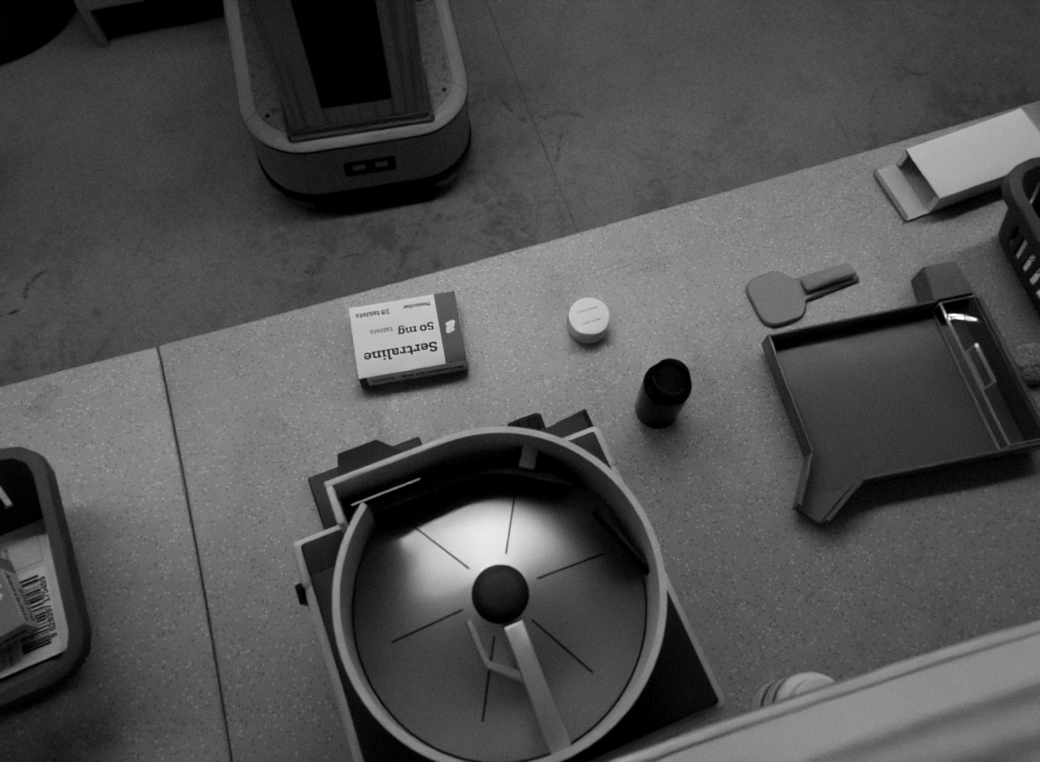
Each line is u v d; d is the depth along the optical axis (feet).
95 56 6.867
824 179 2.986
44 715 2.326
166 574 2.457
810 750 1.164
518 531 1.869
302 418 2.632
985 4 7.216
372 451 2.079
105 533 2.497
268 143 5.705
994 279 2.853
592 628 1.811
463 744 1.742
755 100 6.857
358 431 2.620
